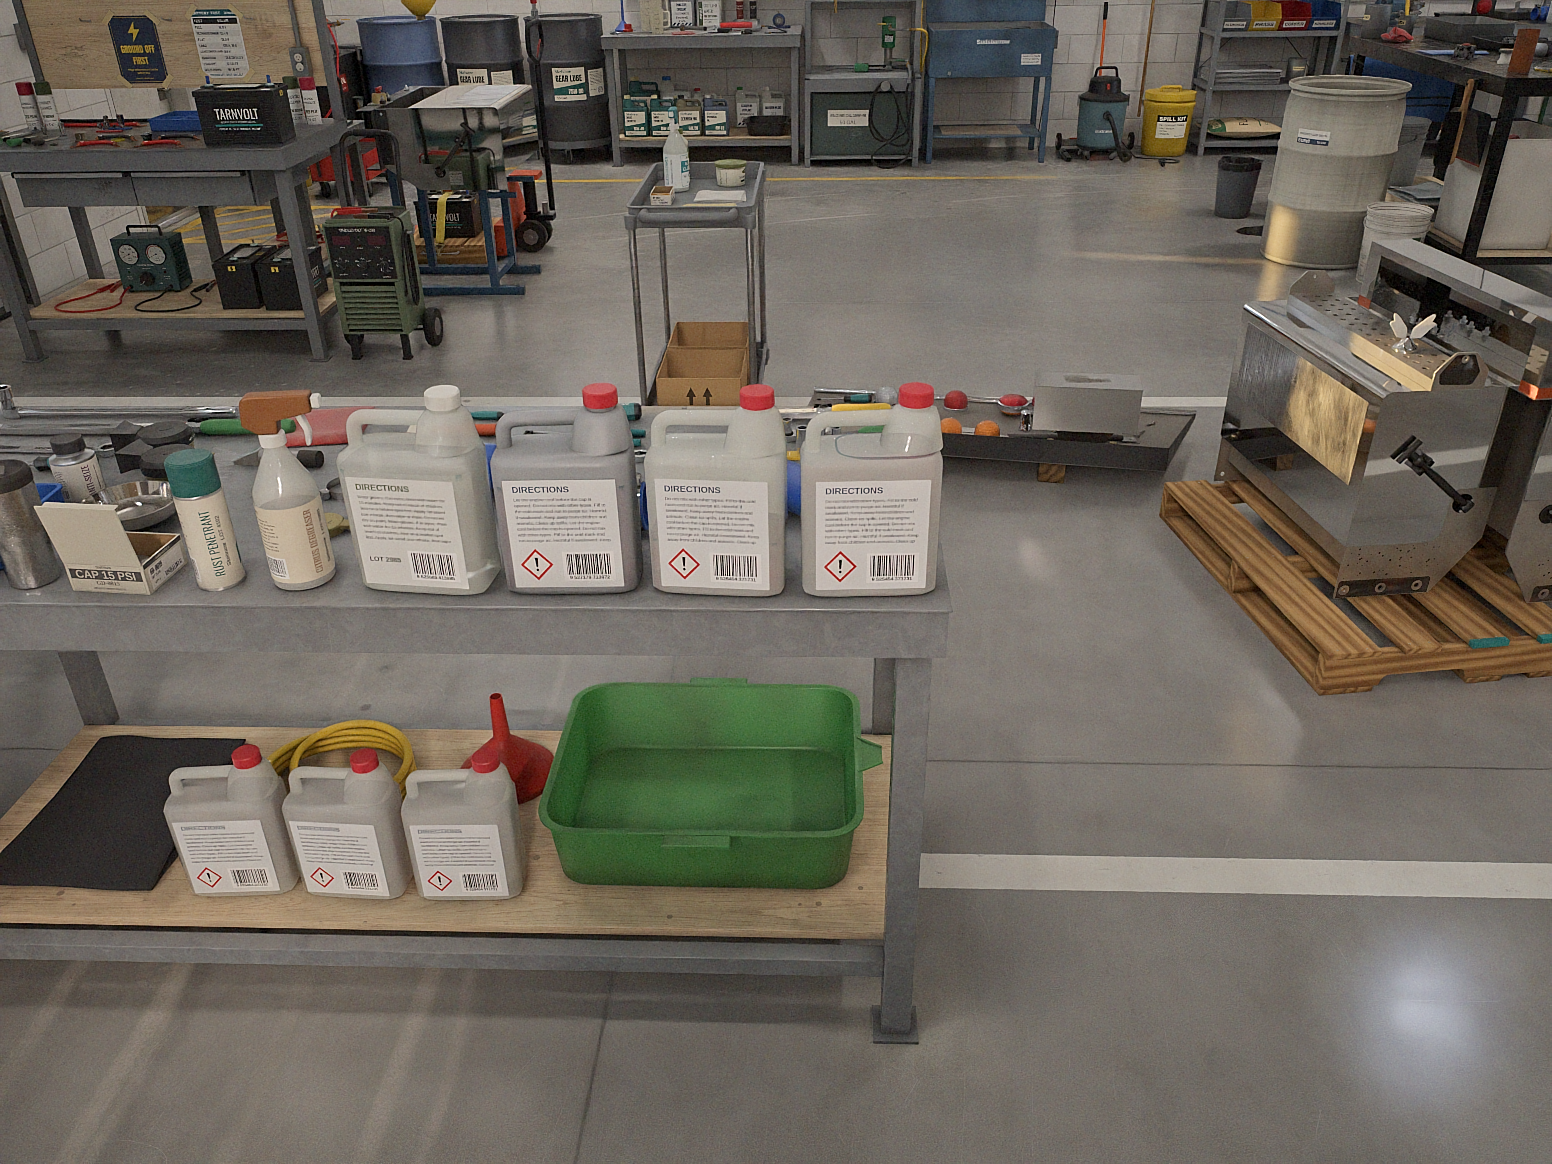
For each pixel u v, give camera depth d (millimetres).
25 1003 2234
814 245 6997
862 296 6092
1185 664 3152
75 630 1733
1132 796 2696
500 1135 1980
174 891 2201
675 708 2506
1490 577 3282
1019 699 3027
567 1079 2072
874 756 2275
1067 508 3961
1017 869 2500
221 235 7436
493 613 1689
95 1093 2062
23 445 2211
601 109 9176
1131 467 4004
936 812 2660
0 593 1733
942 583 1716
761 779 2448
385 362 5328
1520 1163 1908
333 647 1729
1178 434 4098
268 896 2187
